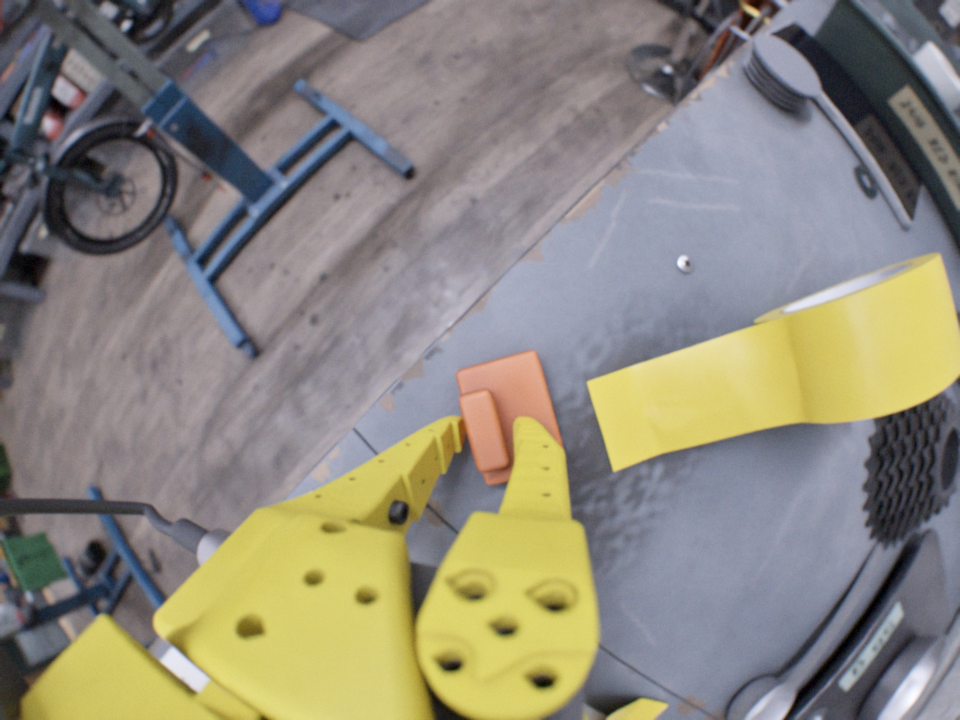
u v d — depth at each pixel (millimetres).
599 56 1218
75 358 1165
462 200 1146
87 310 1193
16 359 1209
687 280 128
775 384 91
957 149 80
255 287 1144
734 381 102
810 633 100
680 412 114
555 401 125
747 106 138
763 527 113
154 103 551
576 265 130
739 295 126
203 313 1144
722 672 103
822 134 135
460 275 1113
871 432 113
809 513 111
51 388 1157
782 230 129
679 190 133
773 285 126
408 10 1299
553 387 125
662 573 113
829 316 69
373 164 1181
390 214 1151
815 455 115
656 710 101
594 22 1251
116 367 1141
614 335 126
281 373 1100
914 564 82
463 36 1258
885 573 99
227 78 1316
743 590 109
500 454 99
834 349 69
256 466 1064
